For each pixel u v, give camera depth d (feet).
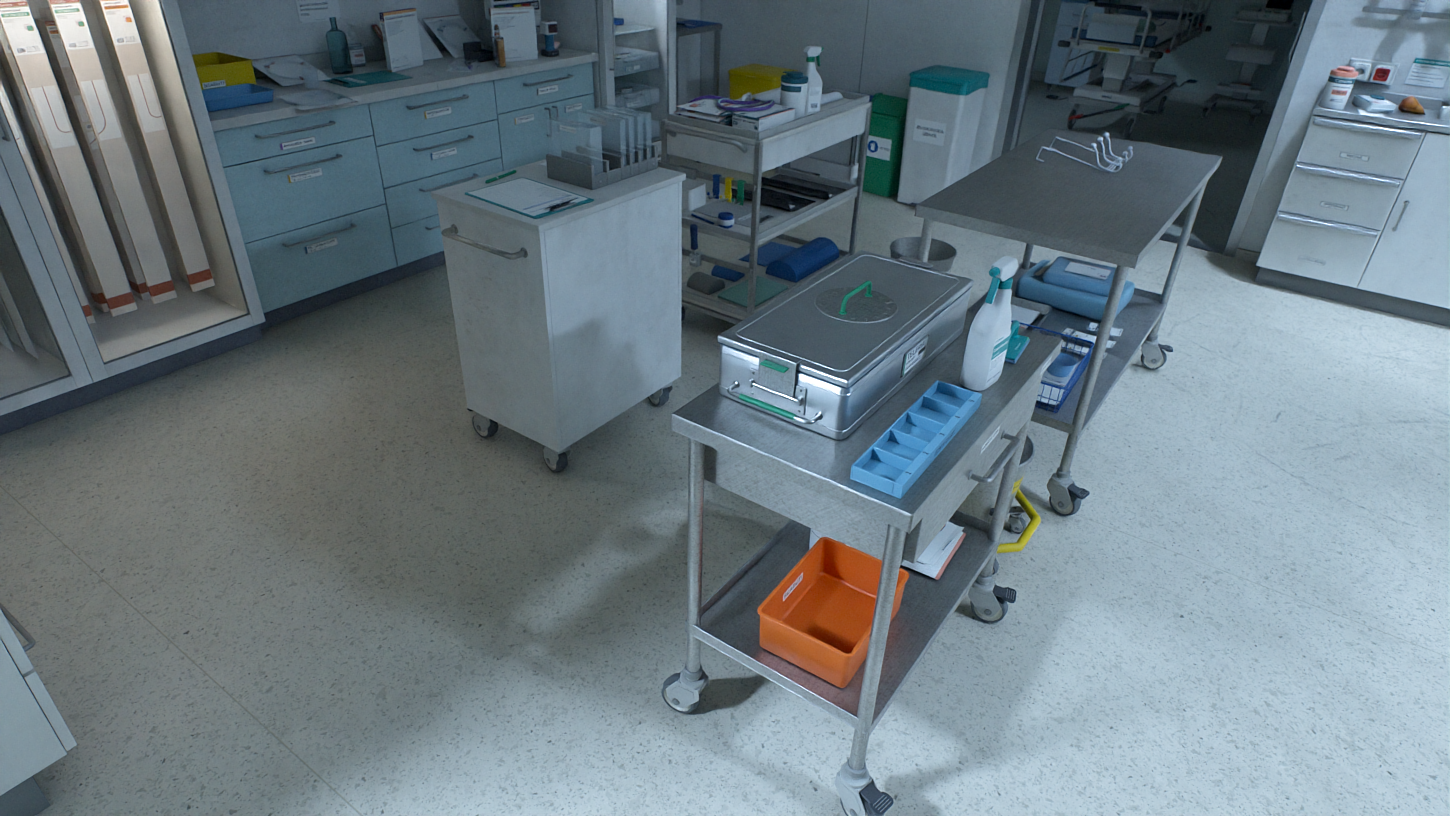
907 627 6.441
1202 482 9.740
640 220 8.922
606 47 15.188
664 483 9.398
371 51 13.902
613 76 15.563
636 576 8.135
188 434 9.905
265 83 12.327
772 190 13.055
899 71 18.147
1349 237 13.673
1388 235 13.370
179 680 6.935
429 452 9.754
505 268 8.301
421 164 13.157
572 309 8.508
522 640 7.412
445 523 8.705
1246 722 6.920
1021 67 16.889
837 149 13.207
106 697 6.772
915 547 4.962
